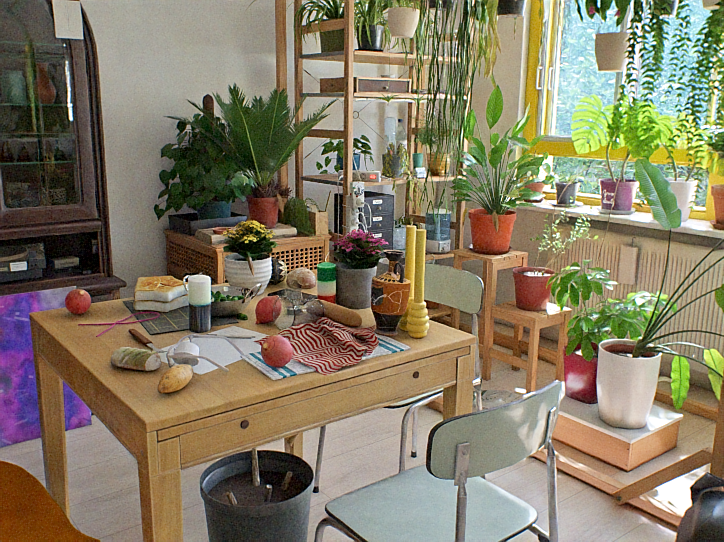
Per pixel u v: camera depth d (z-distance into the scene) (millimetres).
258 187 3408
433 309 4236
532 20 4093
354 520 1520
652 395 2685
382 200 3745
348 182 3568
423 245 1789
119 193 3516
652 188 2619
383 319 1821
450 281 2438
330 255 4037
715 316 3280
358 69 4258
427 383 1787
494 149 3340
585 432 2793
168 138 3617
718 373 2395
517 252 3577
